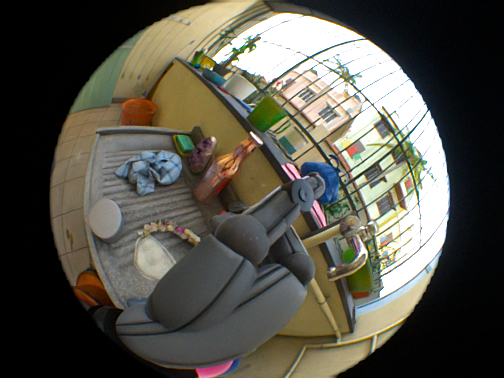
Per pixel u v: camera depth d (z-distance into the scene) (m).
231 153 0.269
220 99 0.377
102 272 0.072
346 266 0.116
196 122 0.493
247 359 0.284
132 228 0.184
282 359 0.223
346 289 0.275
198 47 0.660
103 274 0.072
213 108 0.420
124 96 0.653
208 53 0.850
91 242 0.078
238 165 0.280
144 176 0.252
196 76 0.436
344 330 0.217
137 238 0.184
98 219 0.096
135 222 0.195
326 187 0.438
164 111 0.733
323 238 0.253
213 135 0.444
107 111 0.499
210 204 0.396
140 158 0.223
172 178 0.298
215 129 0.432
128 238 0.166
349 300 0.263
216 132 0.432
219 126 0.419
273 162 0.324
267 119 0.345
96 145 0.128
